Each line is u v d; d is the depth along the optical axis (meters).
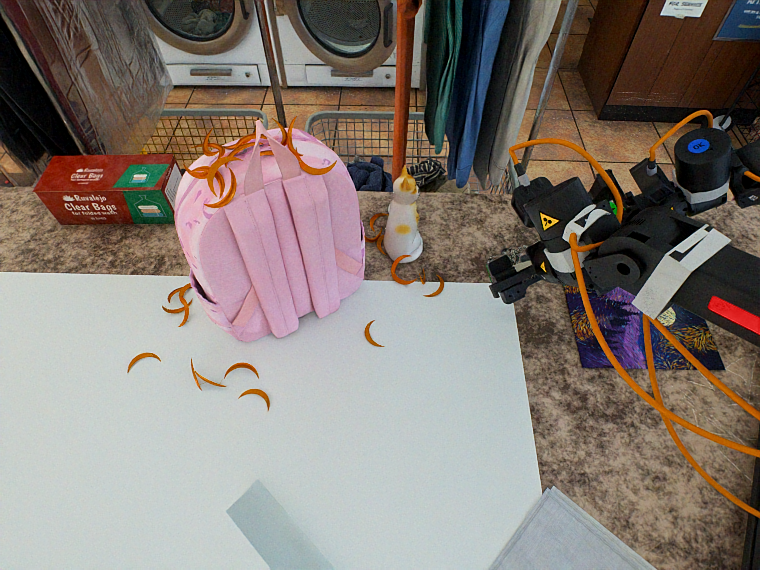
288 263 0.683
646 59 2.328
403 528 0.641
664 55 2.306
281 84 2.792
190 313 0.841
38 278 0.886
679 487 0.670
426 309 0.846
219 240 0.595
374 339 0.811
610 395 0.753
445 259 0.914
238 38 2.522
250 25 2.488
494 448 0.703
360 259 0.796
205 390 0.757
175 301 0.856
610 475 0.681
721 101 2.497
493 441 0.709
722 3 2.093
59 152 1.099
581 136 2.557
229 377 0.770
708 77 2.389
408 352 0.797
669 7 2.118
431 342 0.808
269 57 1.111
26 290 0.870
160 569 0.610
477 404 0.743
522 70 0.879
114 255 0.921
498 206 0.997
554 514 0.649
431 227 0.962
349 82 2.754
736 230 0.959
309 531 0.638
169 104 2.732
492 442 0.709
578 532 0.636
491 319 0.834
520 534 0.634
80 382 0.764
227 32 2.500
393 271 0.888
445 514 0.651
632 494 0.665
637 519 0.646
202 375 0.772
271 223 0.598
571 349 0.801
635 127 2.607
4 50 0.890
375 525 0.643
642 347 0.799
